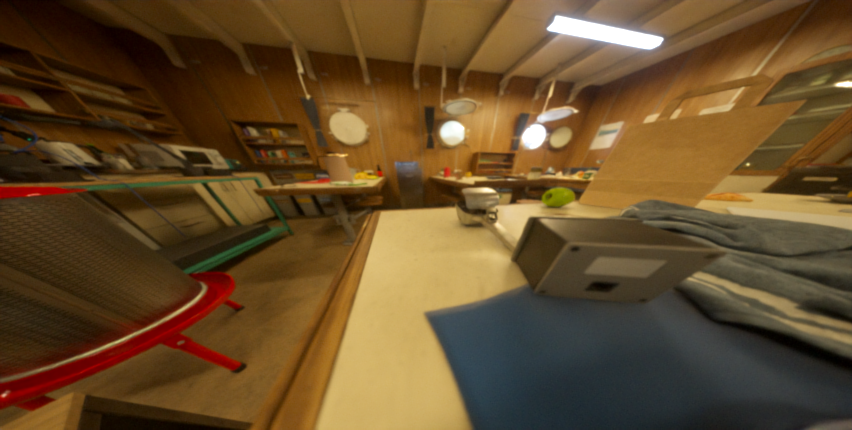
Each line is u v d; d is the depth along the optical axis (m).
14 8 1.100
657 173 0.413
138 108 1.469
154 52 1.594
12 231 0.309
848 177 1.021
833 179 1.056
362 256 0.222
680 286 0.148
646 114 2.146
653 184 0.419
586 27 1.312
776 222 0.227
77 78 1.287
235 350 0.675
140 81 1.628
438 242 0.264
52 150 1.016
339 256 1.404
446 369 0.096
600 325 0.122
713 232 0.203
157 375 0.594
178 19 1.406
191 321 0.488
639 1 1.271
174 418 0.260
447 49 1.771
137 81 1.608
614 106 2.434
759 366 0.096
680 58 1.847
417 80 2.043
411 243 0.260
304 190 1.072
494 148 2.788
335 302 0.145
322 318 0.137
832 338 0.109
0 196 0.296
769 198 0.631
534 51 1.740
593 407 0.080
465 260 0.211
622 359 0.100
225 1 1.258
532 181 1.386
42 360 0.358
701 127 0.358
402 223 0.357
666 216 0.264
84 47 1.343
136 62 1.606
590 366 0.097
